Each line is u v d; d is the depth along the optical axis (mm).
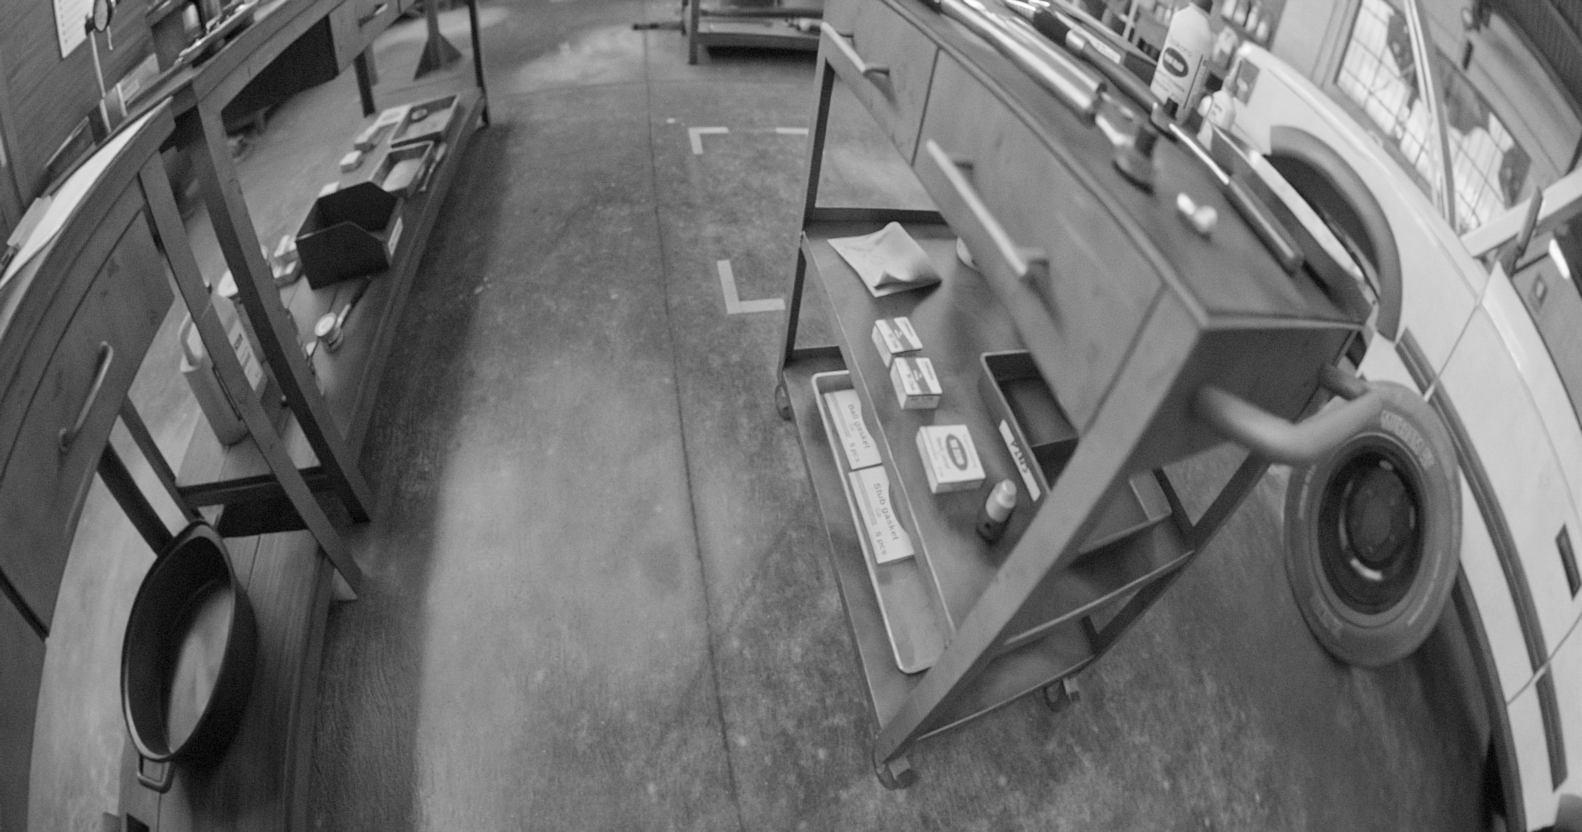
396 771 737
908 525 670
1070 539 386
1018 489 701
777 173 2073
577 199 1811
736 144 2187
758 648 1001
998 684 849
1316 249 339
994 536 635
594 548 1071
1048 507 407
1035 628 582
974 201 406
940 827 836
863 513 1003
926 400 756
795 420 1145
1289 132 1225
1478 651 496
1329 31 2670
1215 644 1083
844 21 695
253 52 504
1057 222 365
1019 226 410
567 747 840
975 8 479
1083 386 357
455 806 735
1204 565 1231
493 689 869
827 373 1167
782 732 914
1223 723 954
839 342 858
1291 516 1199
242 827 462
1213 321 248
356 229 1140
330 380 1004
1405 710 902
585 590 1015
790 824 822
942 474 673
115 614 611
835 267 935
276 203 1709
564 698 888
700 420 1301
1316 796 802
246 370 868
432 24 2409
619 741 863
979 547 640
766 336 1503
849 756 901
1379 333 978
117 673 542
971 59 442
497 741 818
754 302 1581
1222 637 1096
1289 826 771
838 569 948
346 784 691
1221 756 904
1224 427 282
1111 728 954
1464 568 608
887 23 578
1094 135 385
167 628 557
